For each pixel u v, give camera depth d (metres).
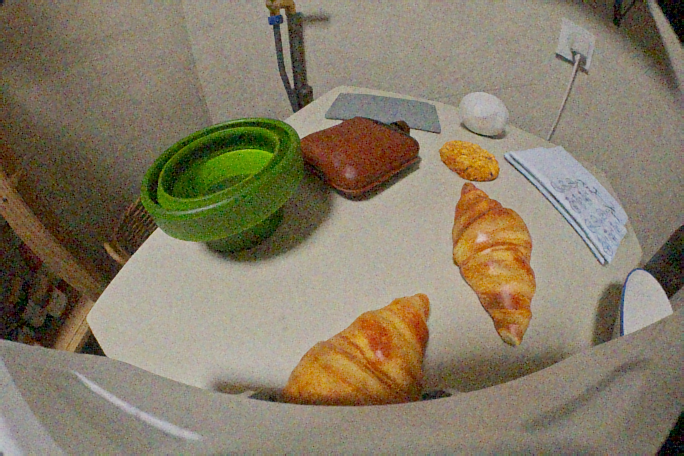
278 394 0.109
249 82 0.623
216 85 0.678
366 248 0.171
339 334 0.114
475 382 0.104
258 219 0.130
